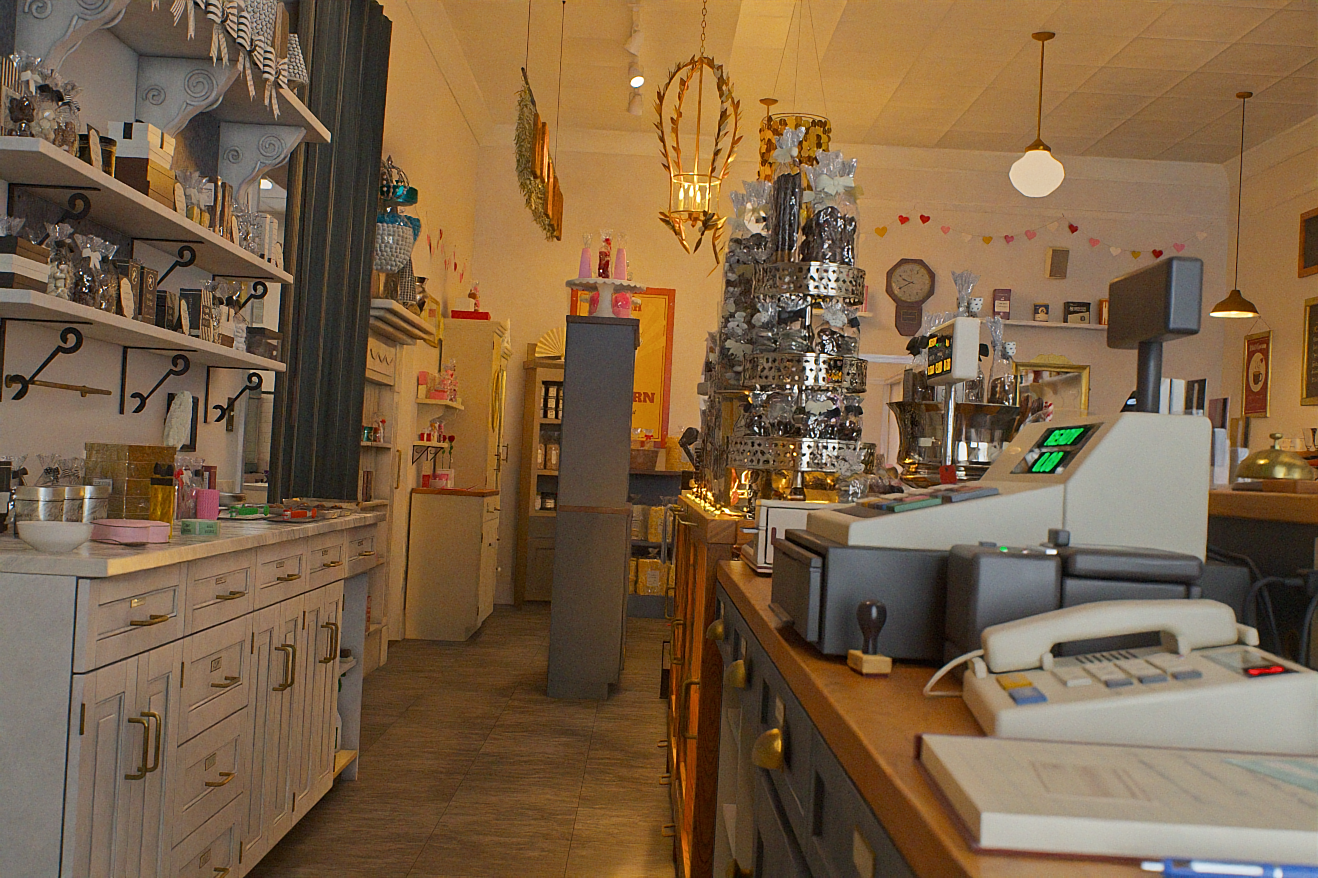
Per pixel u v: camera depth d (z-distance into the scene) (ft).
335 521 13.245
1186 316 4.462
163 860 9.082
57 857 7.587
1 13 9.853
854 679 4.056
